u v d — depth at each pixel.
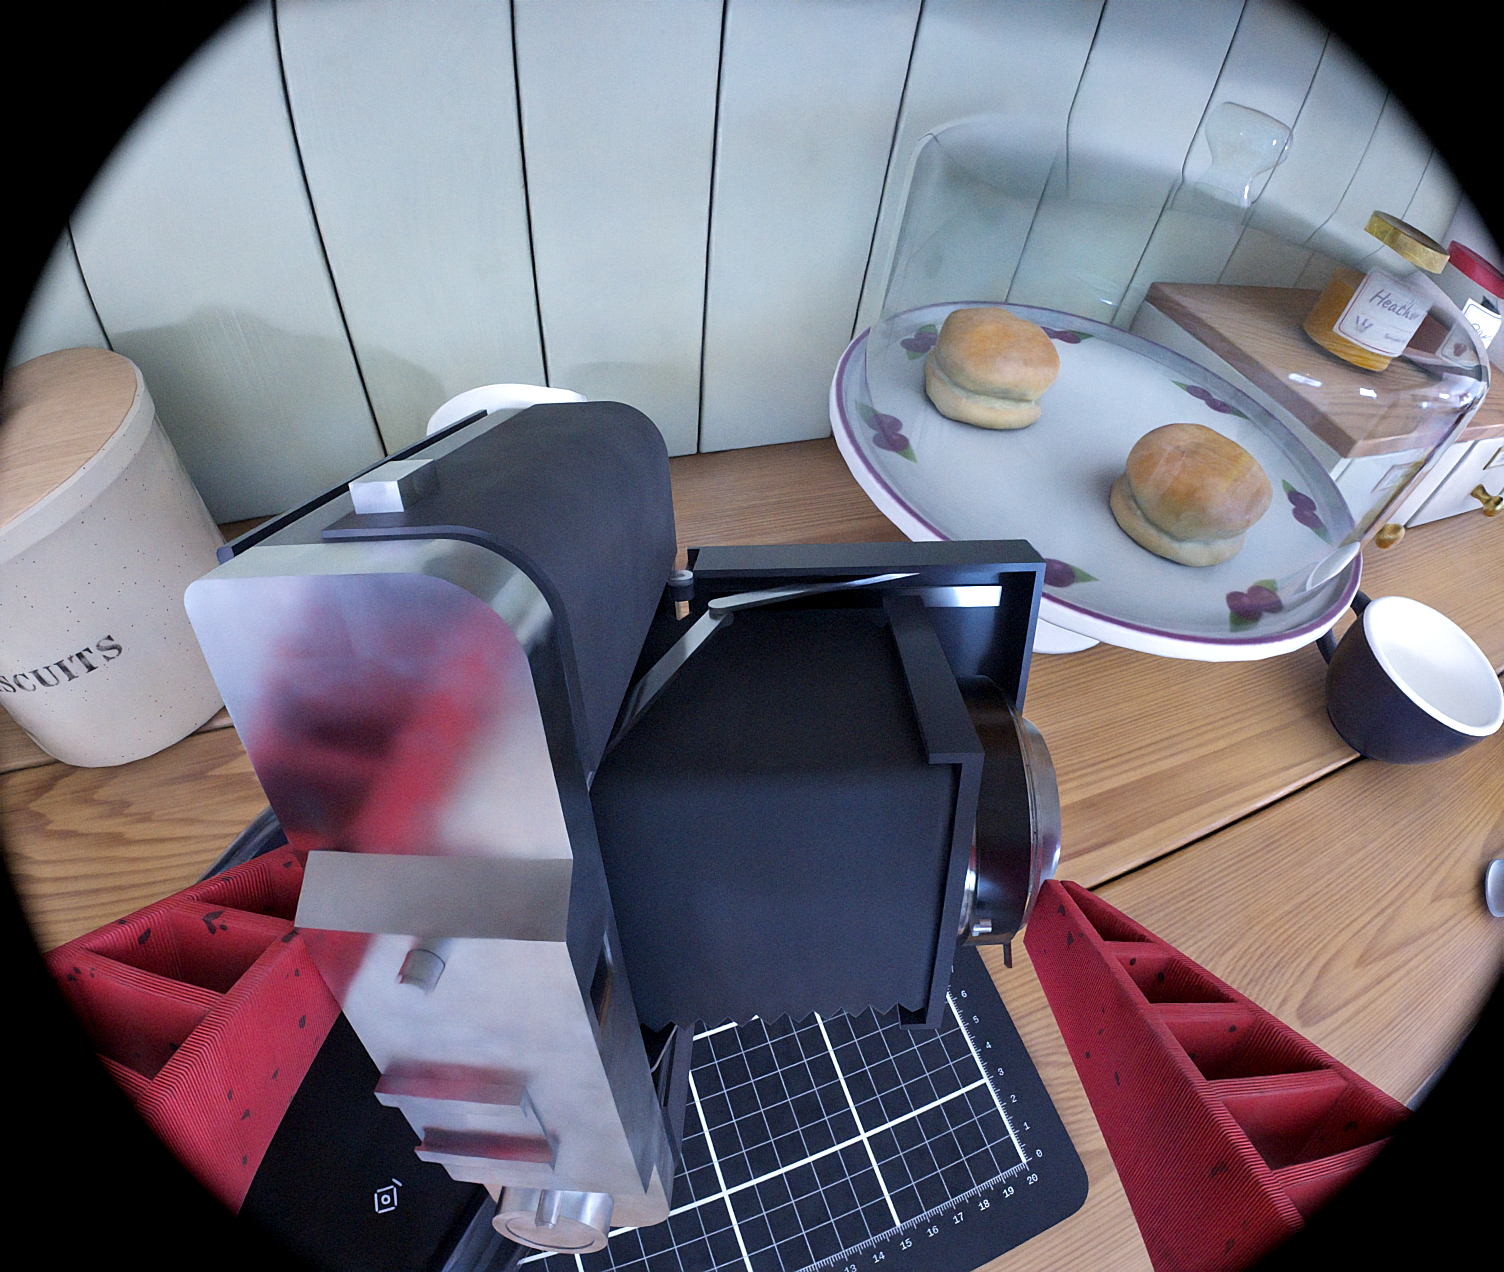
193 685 0.275
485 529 0.061
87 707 0.240
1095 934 0.085
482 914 0.064
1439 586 0.474
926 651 0.104
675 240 0.347
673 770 0.086
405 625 0.055
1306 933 0.289
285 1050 0.061
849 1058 0.241
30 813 0.249
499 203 0.304
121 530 0.224
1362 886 0.307
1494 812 0.343
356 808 0.064
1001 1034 0.251
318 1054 0.217
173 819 0.263
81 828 0.252
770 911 0.094
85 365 0.232
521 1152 0.082
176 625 0.259
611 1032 0.076
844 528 0.428
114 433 0.213
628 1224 0.107
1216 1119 0.056
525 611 0.058
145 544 0.236
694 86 0.294
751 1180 0.213
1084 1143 0.230
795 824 0.086
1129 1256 0.204
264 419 0.335
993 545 0.124
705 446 0.453
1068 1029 0.084
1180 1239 0.055
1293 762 0.352
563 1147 0.082
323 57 0.234
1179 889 0.299
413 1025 0.070
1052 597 0.256
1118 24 0.326
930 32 0.306
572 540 0.070
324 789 0.063
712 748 0.090
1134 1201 0.064
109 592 0.226
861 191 0.359
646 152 0.310
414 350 0.340
